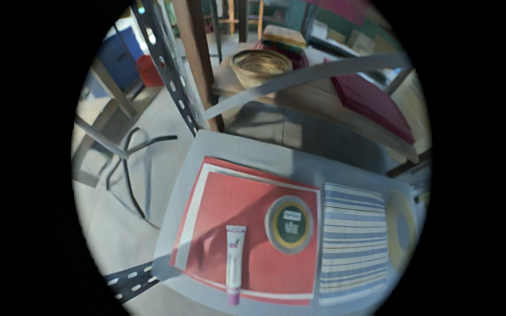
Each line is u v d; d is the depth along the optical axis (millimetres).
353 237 214
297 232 152
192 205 218
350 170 309
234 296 125
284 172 298
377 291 144
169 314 180
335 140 485
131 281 113
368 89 332
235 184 224
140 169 375
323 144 469
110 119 509
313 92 305
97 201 282
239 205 208
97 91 491
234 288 129
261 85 191
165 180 367
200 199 224
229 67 343
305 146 458
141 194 334
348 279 170
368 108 264
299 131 491
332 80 354
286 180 270
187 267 153
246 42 488
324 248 214
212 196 212
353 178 297
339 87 307
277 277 156
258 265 164
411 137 246
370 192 266
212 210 201
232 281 134
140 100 578
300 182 269
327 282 174
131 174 362
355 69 116
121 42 344
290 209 166
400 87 370
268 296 152
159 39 125
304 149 451
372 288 147
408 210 233
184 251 178
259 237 185
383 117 256
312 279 151
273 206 167
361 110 274
